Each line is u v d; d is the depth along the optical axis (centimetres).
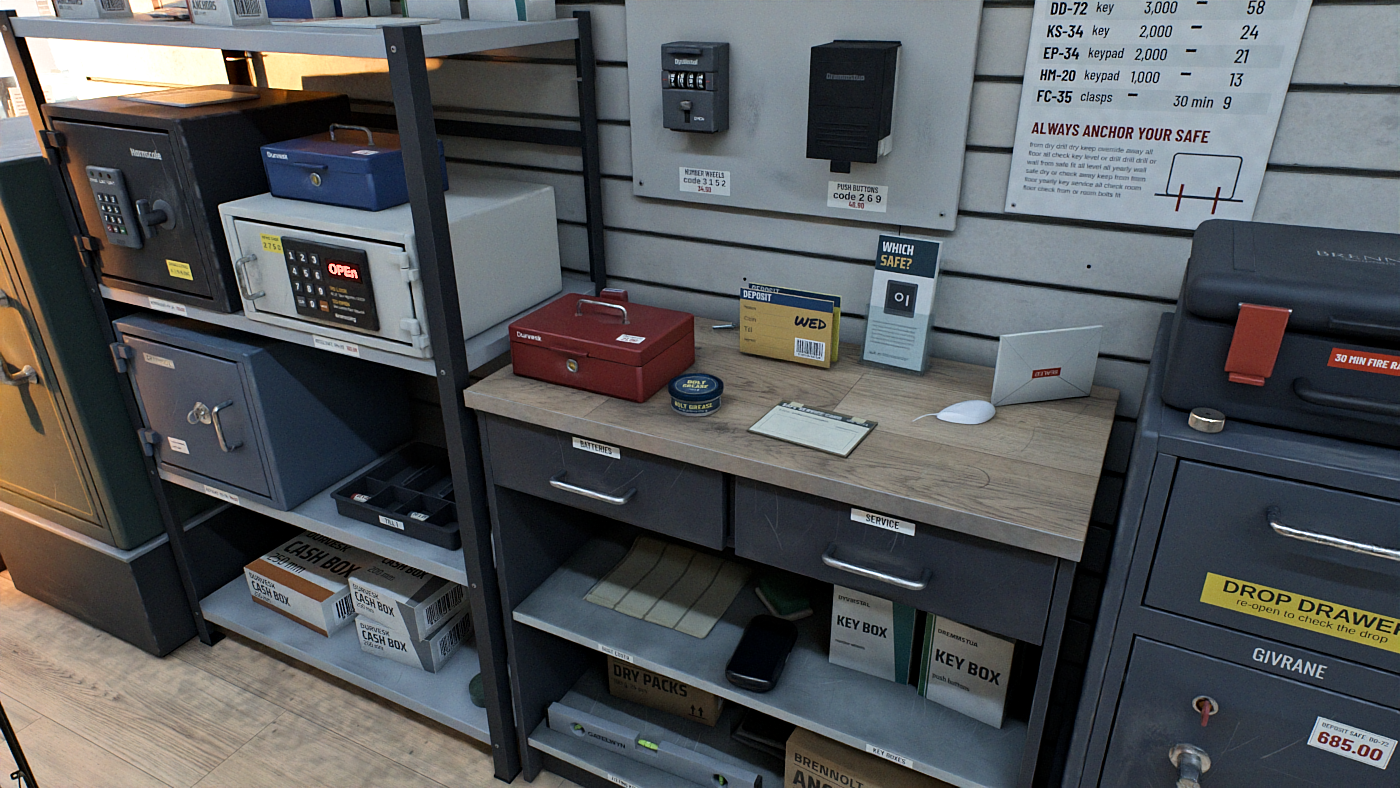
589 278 181.8
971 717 139.5
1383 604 94.1
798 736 155.7
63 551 216.7
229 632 224.7
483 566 159.7
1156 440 98.1
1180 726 110.2
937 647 138.1
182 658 216.7
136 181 160.7
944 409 131.6
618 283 178.9
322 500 185.3
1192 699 108.0
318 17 158.8
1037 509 110.0
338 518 179.2
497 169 181.9
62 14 161.7
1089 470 118.2
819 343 145.4
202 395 178.3
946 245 145.2
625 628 158.8
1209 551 100.1
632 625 159.5
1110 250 134.2
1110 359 140.4
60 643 222.5
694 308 172.7
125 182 162.3
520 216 157.1
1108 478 147.9
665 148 159.9
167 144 152.7
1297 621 98.7
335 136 160.8
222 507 221.2
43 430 199.4
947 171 138.7
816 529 123.2
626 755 172.2
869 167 144.1
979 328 148.1
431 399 218.9
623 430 130.4
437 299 137.7
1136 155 127.3
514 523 159.0
